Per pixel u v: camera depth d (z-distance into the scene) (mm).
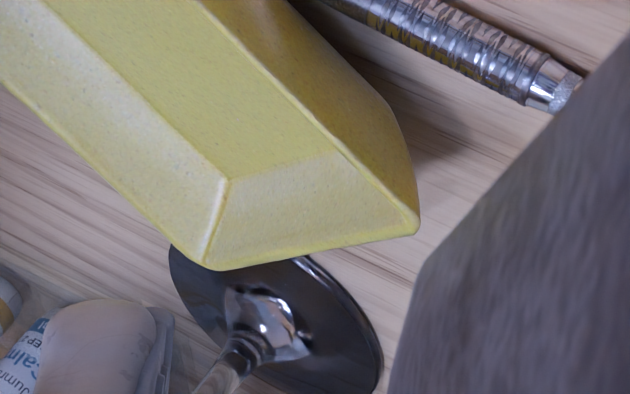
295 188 315
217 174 340
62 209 402
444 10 267
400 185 274
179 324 409
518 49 263
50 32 327
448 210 312
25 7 325
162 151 337
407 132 302
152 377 163
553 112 263
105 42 324
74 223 403
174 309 405
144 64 321
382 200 285
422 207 316
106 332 166
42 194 402
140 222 384
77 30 327
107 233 397
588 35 259
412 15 267
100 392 159
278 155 319
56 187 396
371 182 271
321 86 271
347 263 345
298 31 275
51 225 411
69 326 167
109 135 335
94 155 335
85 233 404
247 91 305
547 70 261
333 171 303
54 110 332
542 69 261
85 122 334
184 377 429
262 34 266
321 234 302
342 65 281
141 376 163
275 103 302
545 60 262
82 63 330
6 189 412
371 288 347
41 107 331
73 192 393
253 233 327
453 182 305
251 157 326
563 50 264
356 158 269
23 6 325
